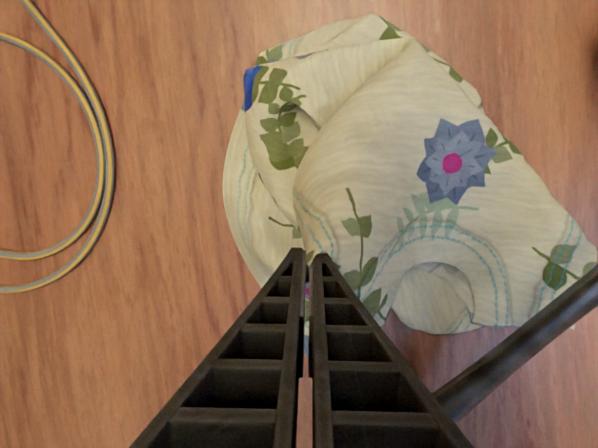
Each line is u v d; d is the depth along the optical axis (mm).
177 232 254
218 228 249
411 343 240
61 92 254
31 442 292
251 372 80
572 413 231
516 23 210
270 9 228
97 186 253
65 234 266
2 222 272
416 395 73
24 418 290
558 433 233
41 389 285
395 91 184
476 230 211
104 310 269
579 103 210
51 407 285
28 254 267
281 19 227
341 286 114
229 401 82
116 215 259
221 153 243
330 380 80
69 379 280
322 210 154
